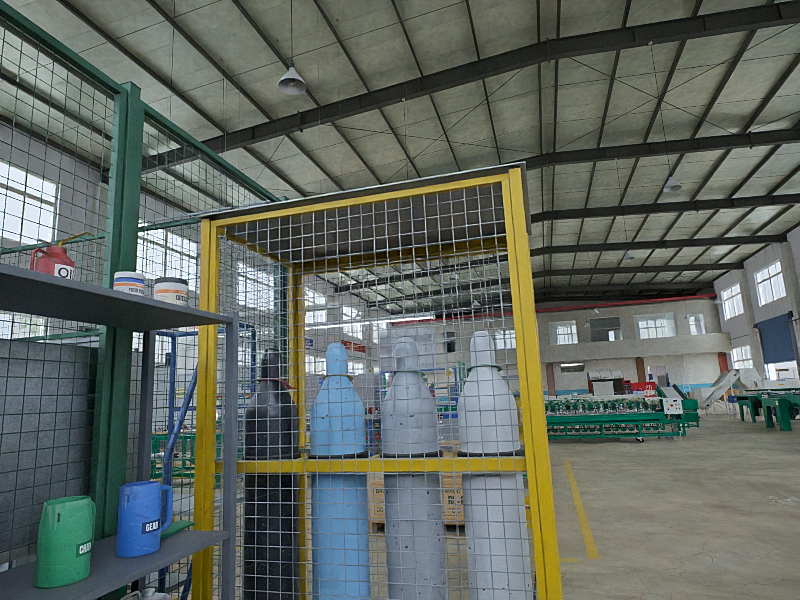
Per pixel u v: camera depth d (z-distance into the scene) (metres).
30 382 1.456
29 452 1.434
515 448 1.766
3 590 1.125
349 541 1.844
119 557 1.337
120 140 1.789
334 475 1.877
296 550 1.982
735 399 17.242
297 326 2.754
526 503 2.243
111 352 1.666
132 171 1.816
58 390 1.537
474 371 1.859
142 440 1.708
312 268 2.798
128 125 1.820
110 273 1.692
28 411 1.443
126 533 1.340
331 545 1.742
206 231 2.081
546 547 1.535
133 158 1.827
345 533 1.733
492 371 1.687
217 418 2.698
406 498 1.786
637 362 37.512
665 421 10.831
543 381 39.249
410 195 1.860
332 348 2.037
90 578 1.179
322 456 1.893
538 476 1.574
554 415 12.064
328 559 1.828
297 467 1.860
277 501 1.949
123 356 1.699
